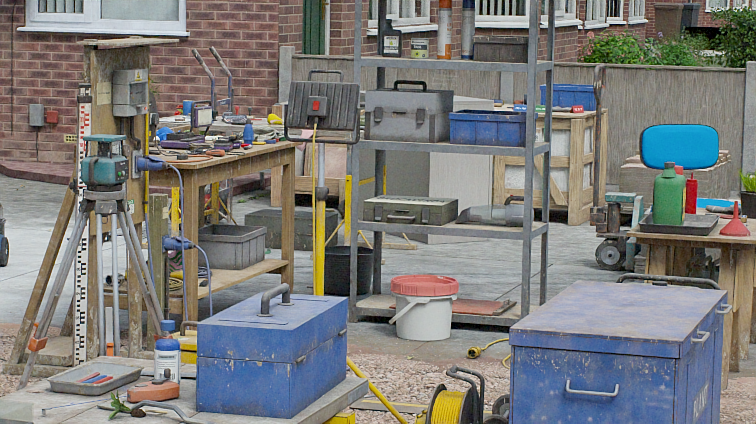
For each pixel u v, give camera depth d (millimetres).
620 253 11346
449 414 6561
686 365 6300
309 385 4177
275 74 15468
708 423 6898
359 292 10329
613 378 6213
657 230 8219
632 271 11358
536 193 13465
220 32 15571
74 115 16047
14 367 8160
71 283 10536
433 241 12320
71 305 8541
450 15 9323
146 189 8374
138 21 15823
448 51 9339
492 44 9227
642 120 14515
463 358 8700
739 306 8303
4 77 16209
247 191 14979
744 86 14257
